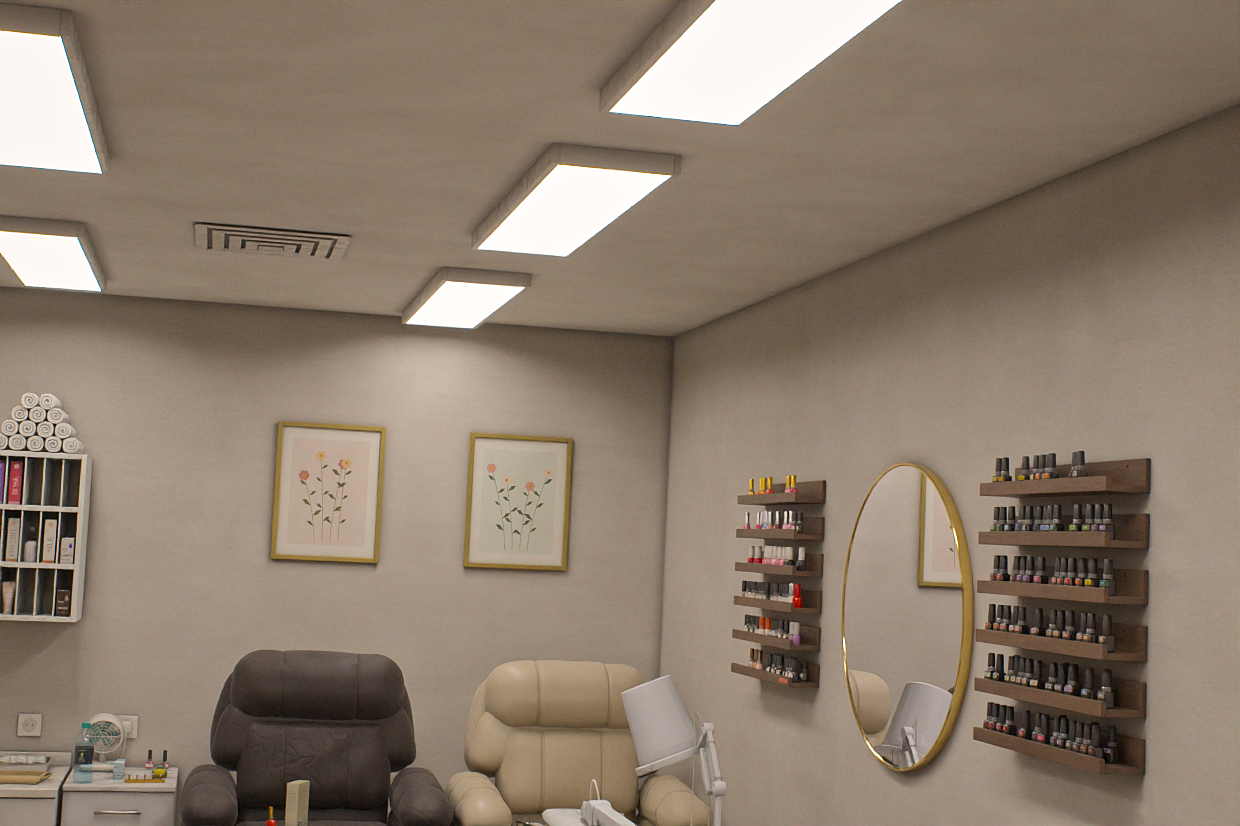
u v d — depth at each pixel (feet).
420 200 14.542
